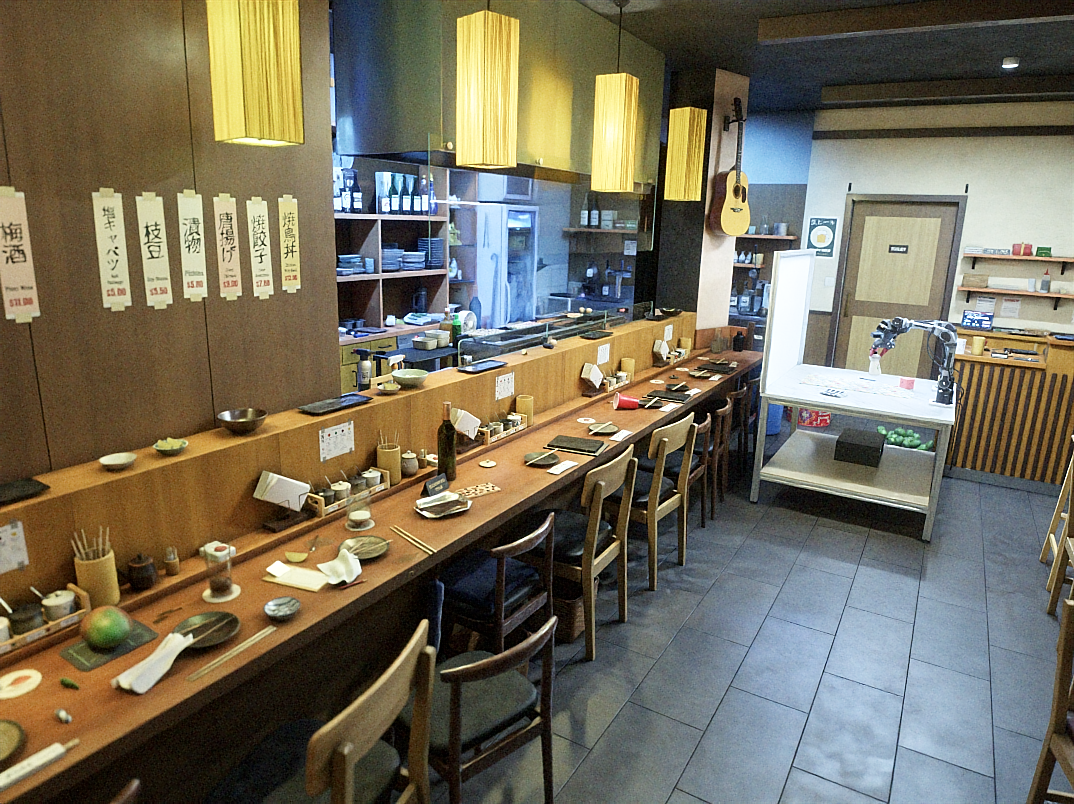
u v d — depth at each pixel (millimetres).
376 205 5395
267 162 2172
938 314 6462
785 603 3244
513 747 1818
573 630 2887
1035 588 3416
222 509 2015
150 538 1833
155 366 1962
